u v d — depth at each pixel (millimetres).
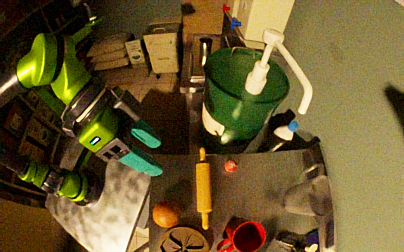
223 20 997
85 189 389
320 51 382
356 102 261
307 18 395
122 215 432
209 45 832
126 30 1628
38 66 73
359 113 252
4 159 97
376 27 119
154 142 255
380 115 176
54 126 1082
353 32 208
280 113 738
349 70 269
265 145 686
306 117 518
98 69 1663
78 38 279
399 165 102
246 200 374
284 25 485
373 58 168
